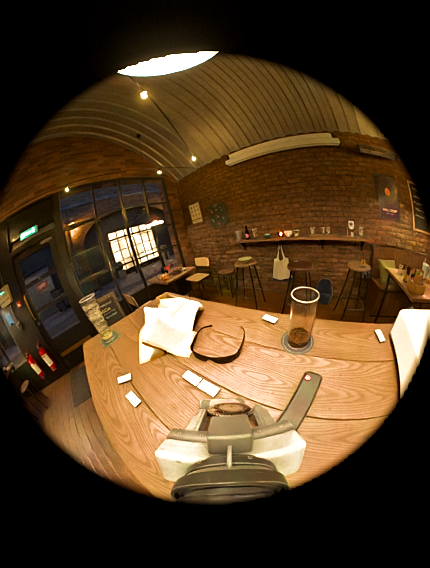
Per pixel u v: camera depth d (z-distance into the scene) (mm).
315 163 1046
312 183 1236
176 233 2867
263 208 1879
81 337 1461
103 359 349
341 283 1486
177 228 2870
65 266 1278
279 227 1857
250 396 202
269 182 1624
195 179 2340
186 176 2422
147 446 103
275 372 237
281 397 177
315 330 299
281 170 1417
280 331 348
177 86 466
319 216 1393
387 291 669
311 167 1118
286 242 1884
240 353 320
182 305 529
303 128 781
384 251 780
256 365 272
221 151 1724
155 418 173
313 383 163
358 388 94
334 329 268
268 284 2379
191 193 2555
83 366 1296
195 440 59
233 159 1667
